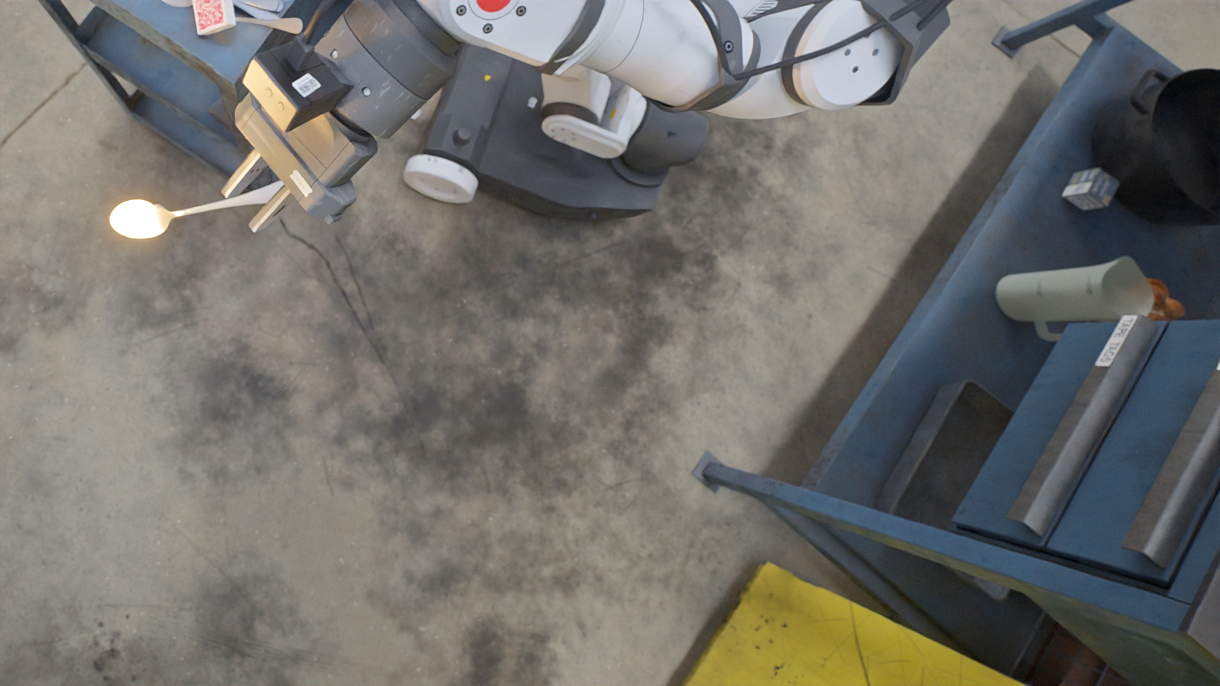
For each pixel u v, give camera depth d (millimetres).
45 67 1686
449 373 1586
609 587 1509
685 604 1510
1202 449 791
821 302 1672
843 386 1632
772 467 1583
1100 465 892
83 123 1662
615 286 1652
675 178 1718
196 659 1434
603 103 1391
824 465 1385
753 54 403
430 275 1632
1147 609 747
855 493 1365
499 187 1566
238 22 850
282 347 1577
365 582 1483
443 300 1621
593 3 340
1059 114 1569
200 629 1446
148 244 1610
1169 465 803
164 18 846
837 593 1533
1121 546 785
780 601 1367
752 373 1626
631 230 1683
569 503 1541
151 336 1566
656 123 1362
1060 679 1427
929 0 383
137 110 1537
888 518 1087
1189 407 856
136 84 1157
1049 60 1850
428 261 1639
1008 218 1508
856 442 1387
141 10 846
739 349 1637
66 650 1424
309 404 1554
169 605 1452
